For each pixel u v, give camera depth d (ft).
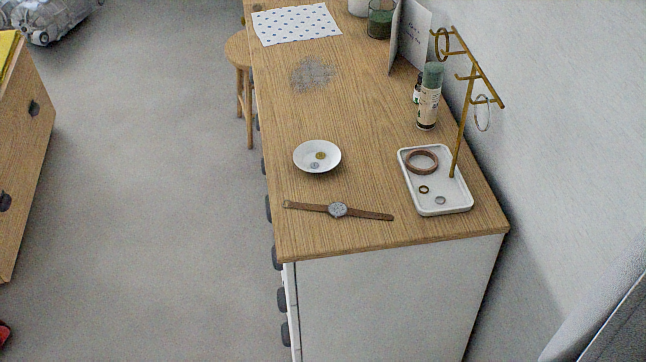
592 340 2.015
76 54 10.475
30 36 10.277
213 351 6.245
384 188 3.972
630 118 2.528
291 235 3.680
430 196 3.877
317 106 4.640
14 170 7.214
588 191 2.918
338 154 4.121
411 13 4.794
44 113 8.476
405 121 4.492
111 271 7.020
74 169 8.314
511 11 3.507
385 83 4.856
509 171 3.807
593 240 2.930
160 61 10.296
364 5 5.520
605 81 2.671
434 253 3.852
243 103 8.603
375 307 4.226
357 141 4.328
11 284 6.904
